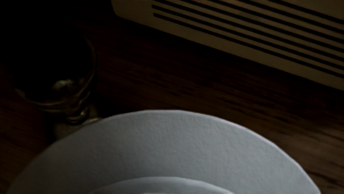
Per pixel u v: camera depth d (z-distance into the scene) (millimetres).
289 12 383
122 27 478
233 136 90
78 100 366
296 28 393
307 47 406
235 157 90
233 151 90
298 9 376
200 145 89
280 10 385
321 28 384
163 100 455
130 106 455
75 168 90
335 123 441
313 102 447
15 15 432
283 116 445
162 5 430
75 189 90
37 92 392
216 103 452
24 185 92
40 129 454
